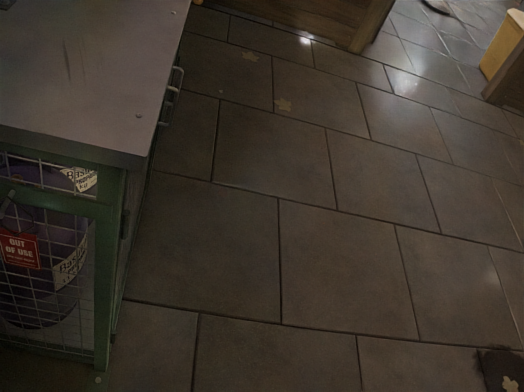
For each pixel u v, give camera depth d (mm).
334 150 2236
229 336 1401
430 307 1753
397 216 2060
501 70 3208
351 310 1620
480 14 5269
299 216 1852
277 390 1330
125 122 562
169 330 1349
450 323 1730
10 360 1130
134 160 539
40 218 906
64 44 629
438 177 2397
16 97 529
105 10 726
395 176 2265
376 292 1715
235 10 2924
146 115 584
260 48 2686
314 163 2114
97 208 625
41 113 525
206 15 2757
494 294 1927
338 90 2655
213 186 1806
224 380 1300
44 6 680
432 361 1578
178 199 1702
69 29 658
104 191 606
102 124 547
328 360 1454
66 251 950
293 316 1525
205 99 2171
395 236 1963
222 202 1765
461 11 4982
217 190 1798
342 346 1506
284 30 2958
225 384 1292
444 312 1759
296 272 1656
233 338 1401
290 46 2833
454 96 3205
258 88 2383
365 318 1616
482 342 1716
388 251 1886
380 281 1759
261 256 1652
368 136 2427
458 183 2428
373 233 1929
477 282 1942
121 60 646
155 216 1615
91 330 1231
